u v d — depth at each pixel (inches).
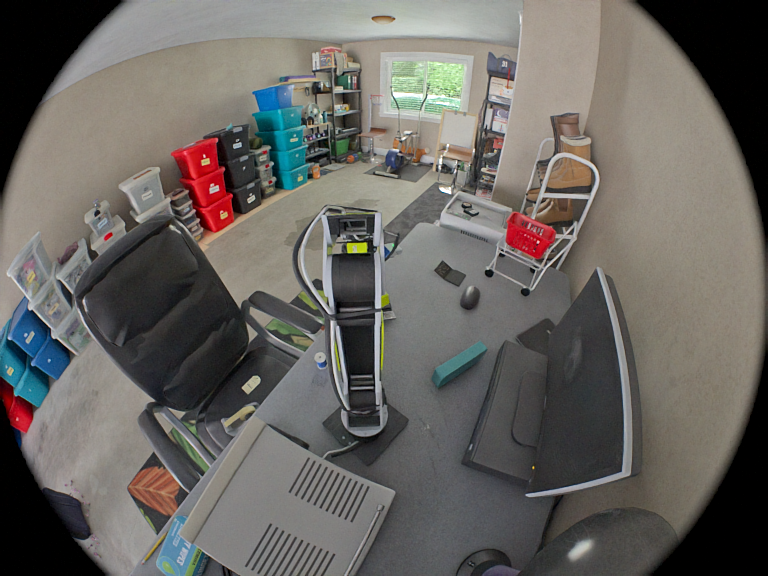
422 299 31.96
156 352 23.49
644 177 16.70
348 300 11.08
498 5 40.77
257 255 87.11
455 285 33.93
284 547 9.48
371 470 17.93
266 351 39.49
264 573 7.83
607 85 24.42
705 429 4.00
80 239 53.12
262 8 45.25
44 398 29.73
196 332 28.56
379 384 17.29
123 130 52.78
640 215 17.78
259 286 75.38
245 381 34.14
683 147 8.43
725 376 3.78
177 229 25.17
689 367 7.44
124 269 18.95
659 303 12.83
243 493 11.03
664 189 12.83
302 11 56.95
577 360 14.86
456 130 135.70
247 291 73.72
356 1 52.39
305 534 10.42
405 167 160.61
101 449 30.63
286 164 119.01
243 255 87.31
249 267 82.17
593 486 7.81
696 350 7.15
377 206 114.52
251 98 101.93
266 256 86.58
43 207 30.43
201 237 98.13
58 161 29.92
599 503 9.81
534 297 32.55
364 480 13.60
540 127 47.98
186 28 37.65
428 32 92.82
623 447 6.60
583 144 27.54
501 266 37.33
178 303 26.37
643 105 13.98
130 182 57.03
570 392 14.12
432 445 19.47
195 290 28.48
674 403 7.77
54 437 23.53
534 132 49.77
